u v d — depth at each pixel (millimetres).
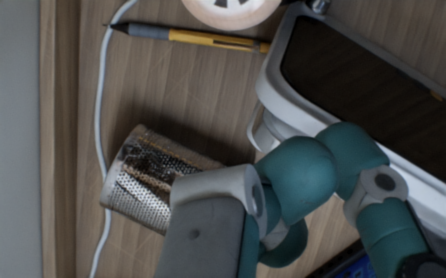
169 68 446
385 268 153
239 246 108
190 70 444
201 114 457
